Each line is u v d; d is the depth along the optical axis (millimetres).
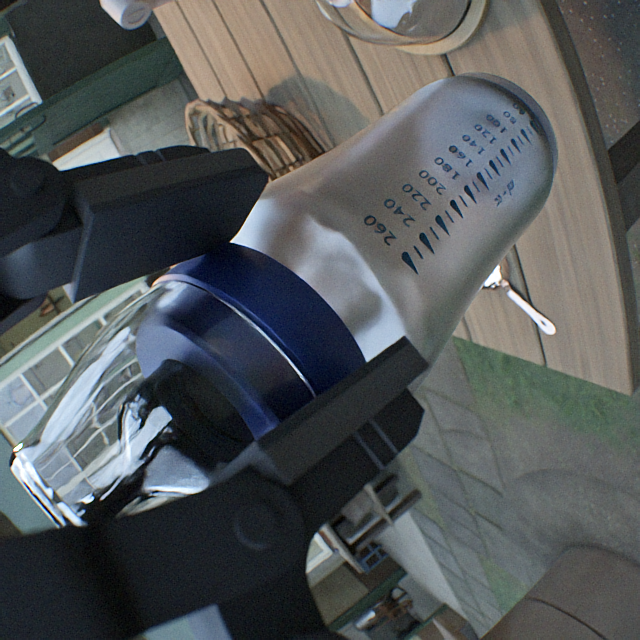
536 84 382
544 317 557
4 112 2640
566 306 515
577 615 1877
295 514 57
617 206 411
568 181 419
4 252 61
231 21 706
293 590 57
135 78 2471
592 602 1889
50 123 2254
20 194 63
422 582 6791
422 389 2901
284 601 55
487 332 672
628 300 448
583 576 2059
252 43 702
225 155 90
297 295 96
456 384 2520
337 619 6925
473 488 3123
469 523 3589
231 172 88
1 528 3014
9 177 63
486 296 629
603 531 2057
